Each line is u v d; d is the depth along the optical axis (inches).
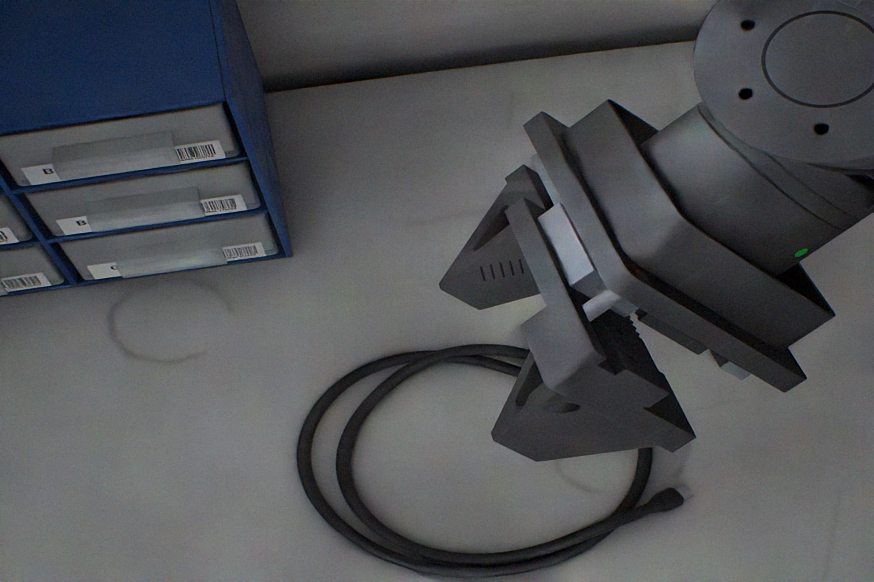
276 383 39.02
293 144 41.80
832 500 37.30
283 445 38.35
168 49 33.09
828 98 14.41
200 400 38.91
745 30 14.56
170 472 38.17
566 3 41.50
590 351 15.87
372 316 39.66
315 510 37.66
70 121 32.50
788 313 17.43
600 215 17.22
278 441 38.40
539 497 37.59
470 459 38.04
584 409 16.69
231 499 37.84
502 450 38.10
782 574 36.62
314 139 41.84
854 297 39.42
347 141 41.78
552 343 16.37
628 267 16.35
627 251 16.69
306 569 37.08
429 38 42.31
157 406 38.88
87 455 38.43
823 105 14.43
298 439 38.40
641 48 42.68
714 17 14.64
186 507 37.80
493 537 37.24
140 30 33.33
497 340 39.28
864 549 36.79
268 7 39.84
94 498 37.97
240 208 37.48
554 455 18.05
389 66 43.42
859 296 39.42
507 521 37.38
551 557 36.66
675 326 16.77
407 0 40.40
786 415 38.21
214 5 33.52
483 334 39.35
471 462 38.01
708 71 14.75
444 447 38.19
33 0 33.80
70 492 38.05
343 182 41.27
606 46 43.88
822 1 14.28
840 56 14.31
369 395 38.48
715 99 14.77
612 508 37.42
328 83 43.85
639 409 16.47
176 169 35.14
